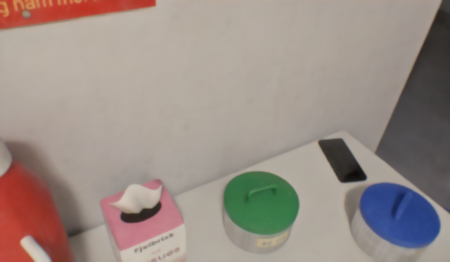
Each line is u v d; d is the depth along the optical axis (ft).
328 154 3.042
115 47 1.778
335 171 2.894
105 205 2.044
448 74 9.276
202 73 2.156
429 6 2.977
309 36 2.446
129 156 2.241
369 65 3.027
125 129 2.103
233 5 1.990
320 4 2.325
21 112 1.725
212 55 2.116
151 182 2.196
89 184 2.206
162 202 2.084
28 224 1.444
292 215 2.212
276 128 2.867
